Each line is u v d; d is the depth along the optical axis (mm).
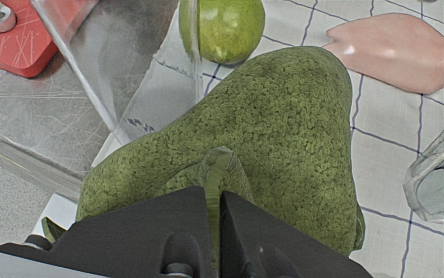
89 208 157
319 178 144
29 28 232
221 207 110
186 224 77
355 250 167
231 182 116
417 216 191
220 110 147
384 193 198
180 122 149
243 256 68
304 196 148
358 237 163
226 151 109
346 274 66
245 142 148
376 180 201
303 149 143
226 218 96
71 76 229
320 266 68
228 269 79
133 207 79
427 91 228
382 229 187
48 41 226
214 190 100
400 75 225
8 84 224
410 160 209
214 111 148
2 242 985
